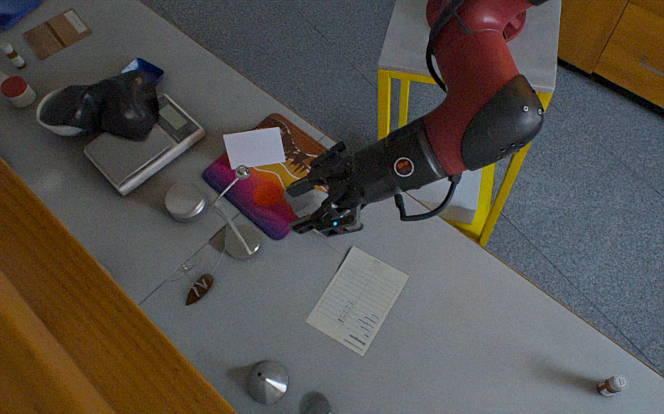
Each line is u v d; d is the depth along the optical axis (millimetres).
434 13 1114
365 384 766
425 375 767
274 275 858
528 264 1782
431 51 658
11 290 151
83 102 954
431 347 786
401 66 1070
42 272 445
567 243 1810
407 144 604
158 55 1119
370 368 776
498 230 1850
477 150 601
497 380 757
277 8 2477
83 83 1093
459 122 602
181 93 1063
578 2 1884
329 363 784
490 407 740
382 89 1142
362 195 670
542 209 1880
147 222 921
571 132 2033
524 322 795
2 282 150
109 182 968
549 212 1872
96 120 989
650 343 1631
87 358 406
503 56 608
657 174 1920
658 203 1863
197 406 384
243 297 843
